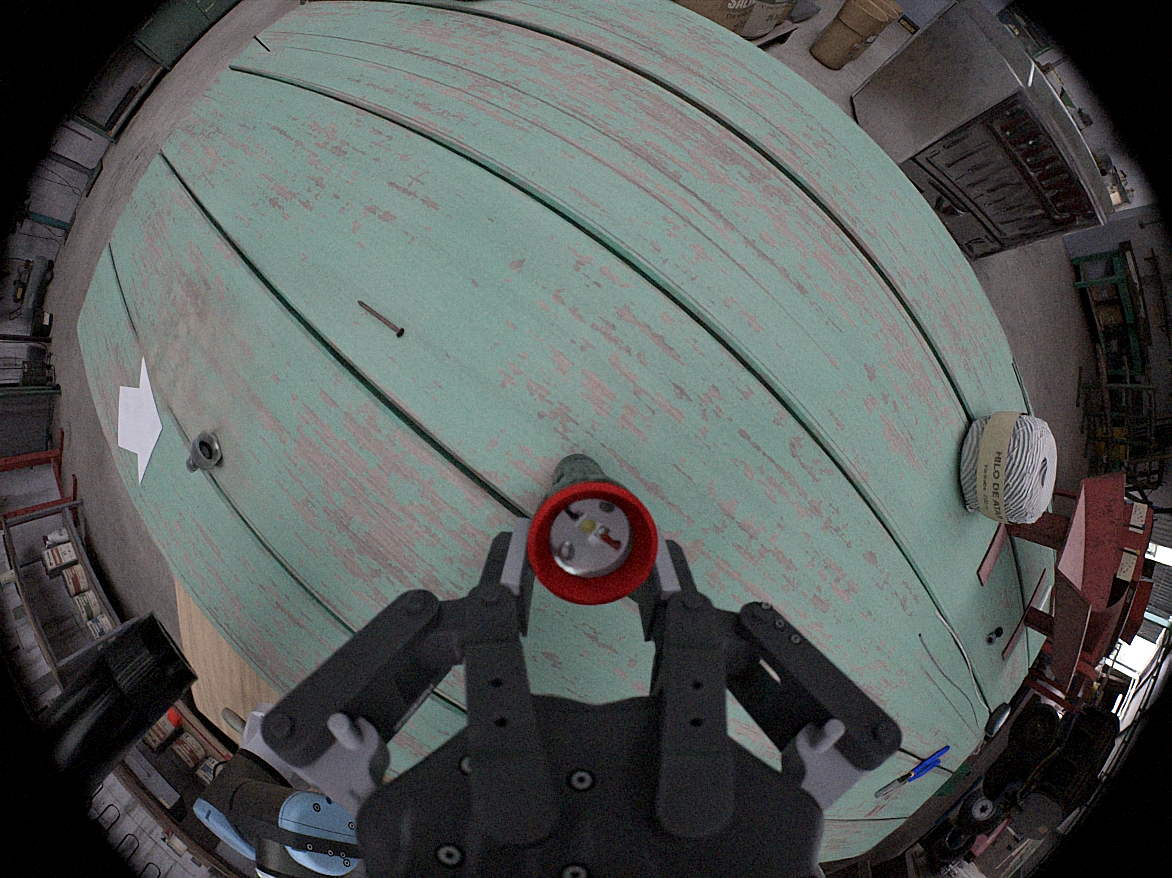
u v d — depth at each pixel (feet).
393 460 0.722
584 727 0.197
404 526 0.735
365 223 0.667
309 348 0.685
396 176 0.660
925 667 0.903
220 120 0.538
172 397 0.649
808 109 0.694
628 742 0.187
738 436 0.762
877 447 0.790
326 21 0.520
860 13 1.533
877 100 2.428
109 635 2.010
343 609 0.742
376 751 0.169
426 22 0.586
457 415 0.723
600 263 0.713
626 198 0.702
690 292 0.729
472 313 0.707
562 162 0.685
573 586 0.366
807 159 0.712
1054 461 0.511
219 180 0.589
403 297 0.693
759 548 0.788
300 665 0.748
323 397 0.698
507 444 0.734
